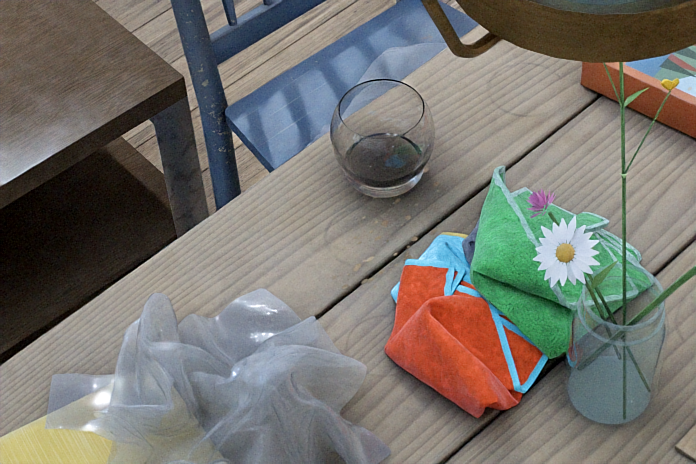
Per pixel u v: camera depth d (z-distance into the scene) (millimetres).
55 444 1219
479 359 1228
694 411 1215
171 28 2708
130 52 2005
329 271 1334
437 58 1515
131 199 2207
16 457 1212
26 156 1883
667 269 1316
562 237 969
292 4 1925
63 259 2135
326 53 1976
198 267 1345
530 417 1219
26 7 2080
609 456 1191
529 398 1232
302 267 1339
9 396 1260
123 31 2035
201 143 2507
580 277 962
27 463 1208
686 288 1301
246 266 1343
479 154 1422
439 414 1226
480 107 1464
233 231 1372
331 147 1438
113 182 2232
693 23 697
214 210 2404
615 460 1188
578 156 1413
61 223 2182
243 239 1365
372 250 1348
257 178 2446
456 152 1425
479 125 1448
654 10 682
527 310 1233
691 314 1281
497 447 1202
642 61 1430
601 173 1397
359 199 1391
